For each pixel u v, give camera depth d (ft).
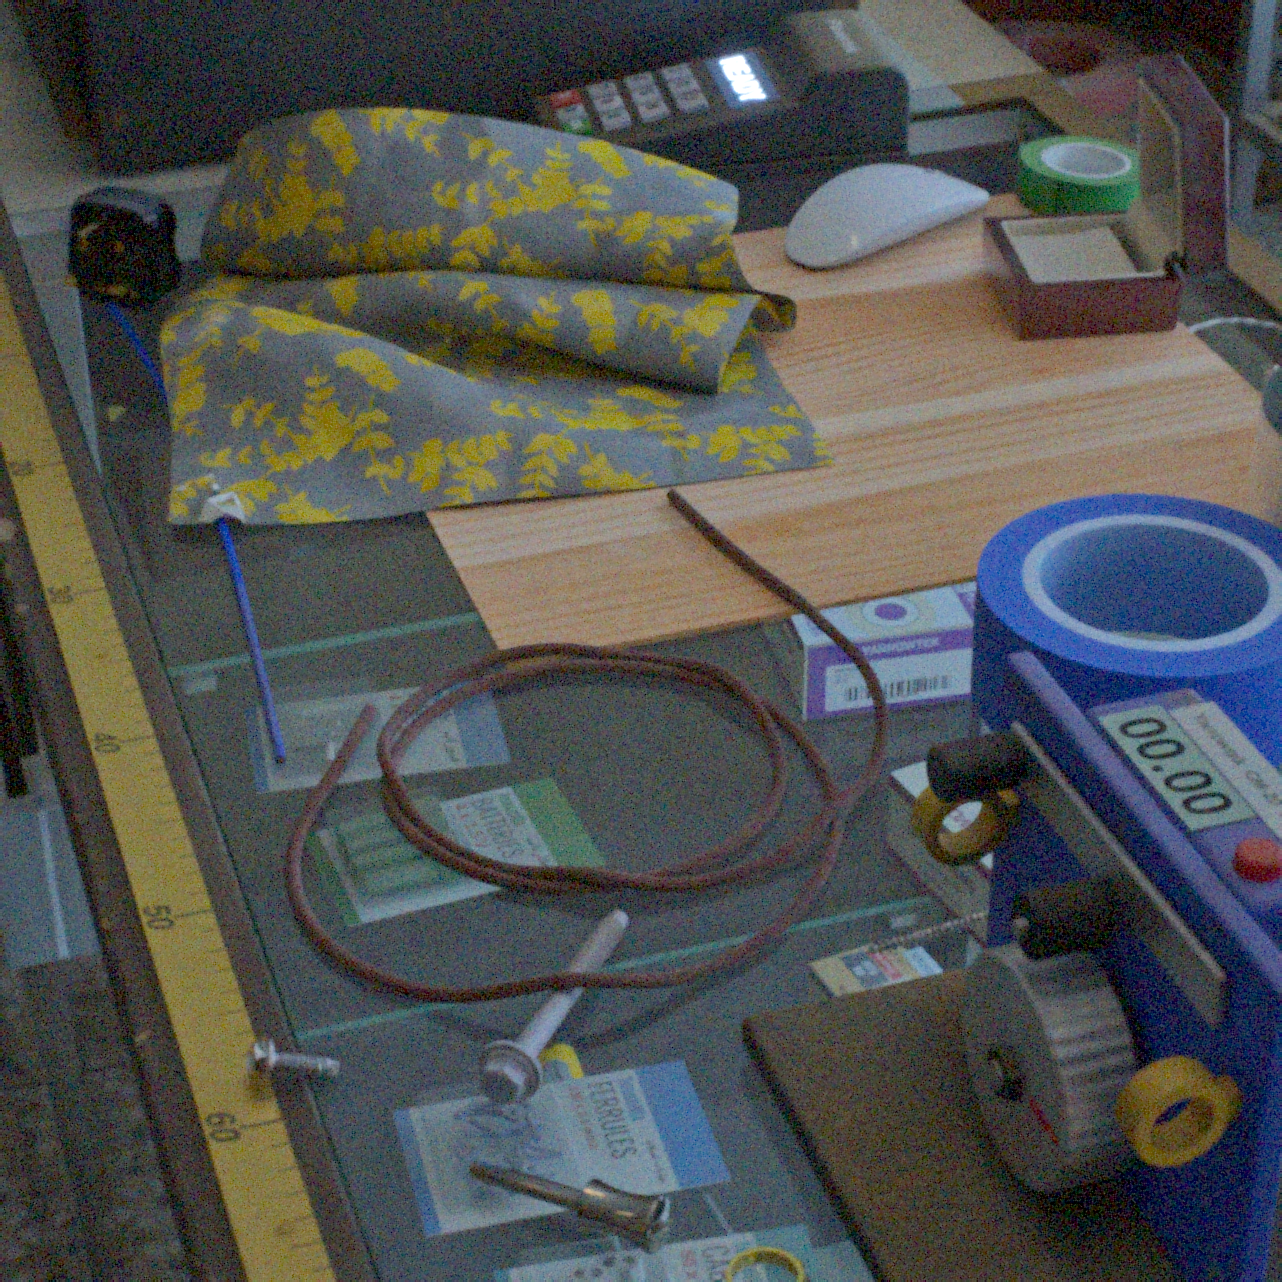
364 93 4.495
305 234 4.013
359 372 3.654
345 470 3.589
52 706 3.203
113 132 4.397
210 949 2.821
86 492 3.615
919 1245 2.411
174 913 2.870
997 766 2.445
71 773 3.092
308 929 2.838
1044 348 3.904
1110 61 11.662
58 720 3.179
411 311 3.856
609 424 3.652
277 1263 2.456
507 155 3.962
